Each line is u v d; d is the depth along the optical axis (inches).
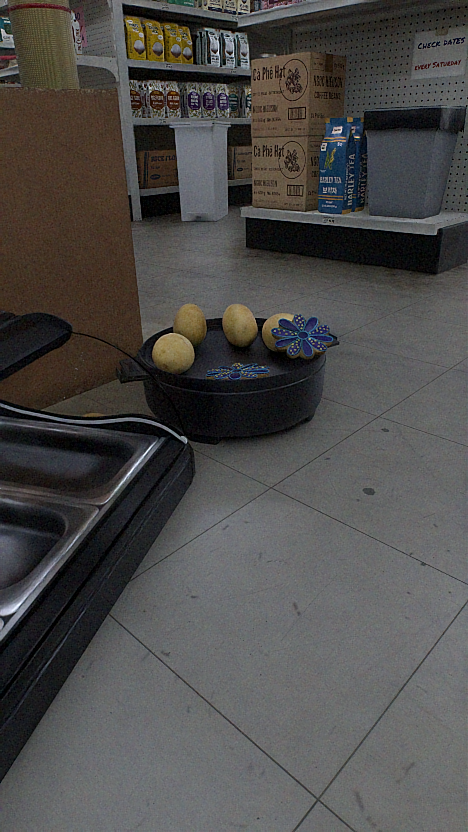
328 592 24.45
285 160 87.75
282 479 32.59
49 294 39.68
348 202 84.15
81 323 42.51
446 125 72.25
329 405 41.26
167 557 26.80
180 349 35.93
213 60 142.16
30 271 38.03
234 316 40.04
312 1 74.42
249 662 21.30
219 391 34.07
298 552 26.86
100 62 119.29
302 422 38.95
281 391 34.72
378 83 84.94
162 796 16.97
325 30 87.71
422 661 21.10
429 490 31.17
